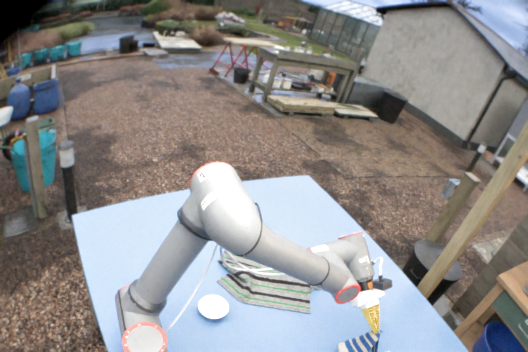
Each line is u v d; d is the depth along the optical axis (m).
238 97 4.772
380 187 3.951
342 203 3.476
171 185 2.976
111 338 1.083
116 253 1.293
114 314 1.137
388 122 5.818
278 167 3.602
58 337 1.866
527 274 2.022
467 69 5.351
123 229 1.377
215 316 1.237
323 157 4.049
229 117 4.185
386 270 1.654
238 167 3.410
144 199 1.522
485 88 5.266
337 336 1.340
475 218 1.522
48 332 1.859
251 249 0.715
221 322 1.240
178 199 1.577
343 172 3.933
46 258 2.160
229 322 1.249
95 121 3.481
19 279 1.997
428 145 5.704
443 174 4.956
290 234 1.620
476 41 4.827
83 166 2.876
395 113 5.649
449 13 4.877
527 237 2.160
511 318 1.902
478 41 4.793
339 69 4.910
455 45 5.245
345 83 5.225
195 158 3.352
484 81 5.201
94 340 1.938
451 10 4.796
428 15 5.277
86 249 1.264
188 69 5.397
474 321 2.151
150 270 0.862
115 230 1.363
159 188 2.909
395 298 1.555
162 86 4.566
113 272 1.237
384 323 1.445
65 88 4.093
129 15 11.236
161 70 5.144
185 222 0.769
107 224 1.371
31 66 4.760
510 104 5.852
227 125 4.002
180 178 3.068
